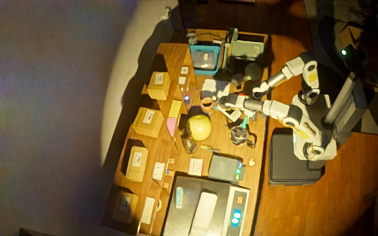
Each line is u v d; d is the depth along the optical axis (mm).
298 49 2715
